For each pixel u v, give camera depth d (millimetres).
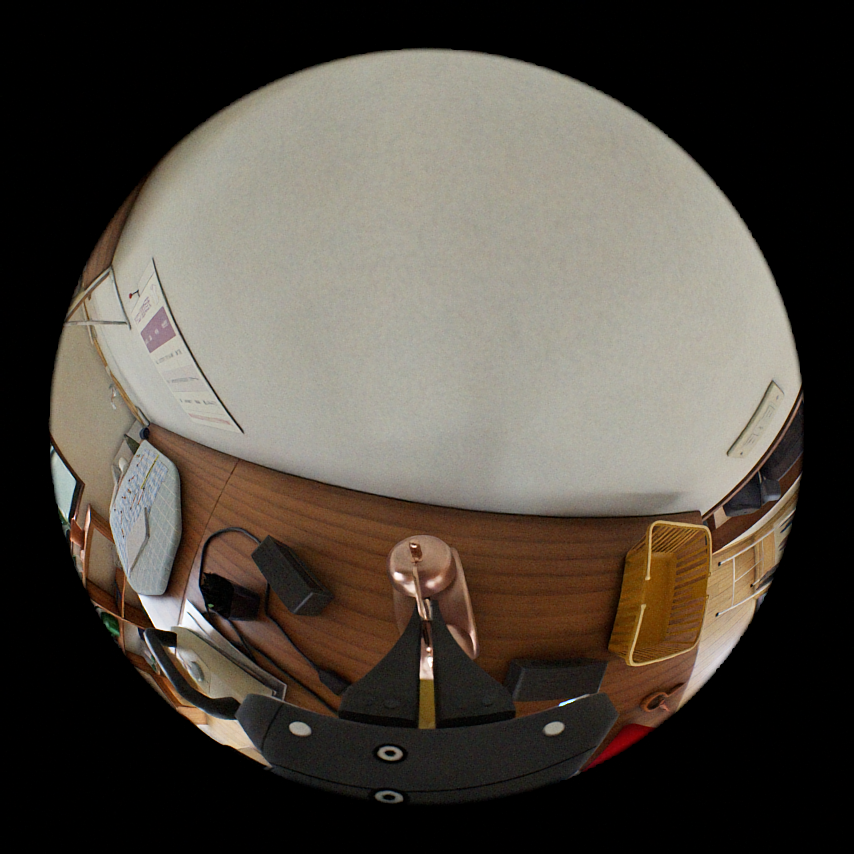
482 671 56
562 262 90
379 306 133
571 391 147
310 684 156
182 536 287
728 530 429
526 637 193
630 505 240
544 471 220
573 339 120
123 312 136
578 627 184
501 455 215
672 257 56
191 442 464
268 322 153
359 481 323
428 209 86
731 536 386
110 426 500
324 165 65
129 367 292
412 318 136
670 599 148
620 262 76
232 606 175
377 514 321
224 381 224
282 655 180
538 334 125
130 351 231
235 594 189
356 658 191
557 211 70
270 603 232
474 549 277
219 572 252
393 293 126
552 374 142
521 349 135
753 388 62
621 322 101
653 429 146
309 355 173
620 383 130
